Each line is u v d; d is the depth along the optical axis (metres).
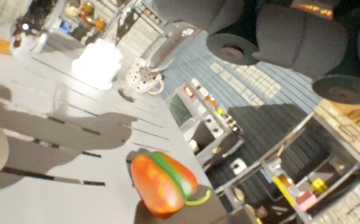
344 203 0.767
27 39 0.178
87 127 0.207
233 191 1.102
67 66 0.267
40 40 0.199
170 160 0.187
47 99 0.177
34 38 0.186
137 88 0.430
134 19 1.644
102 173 0.171
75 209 0.113
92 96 0.269
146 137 0.312
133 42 1.834
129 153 0.238
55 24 0.243
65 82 0.232
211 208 0.276
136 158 0.180
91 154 1.091
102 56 0.281
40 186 0.103
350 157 0.664
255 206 1.224
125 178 0.193
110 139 0.228
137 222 0.151
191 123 1.402
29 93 0.156
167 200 0.146
